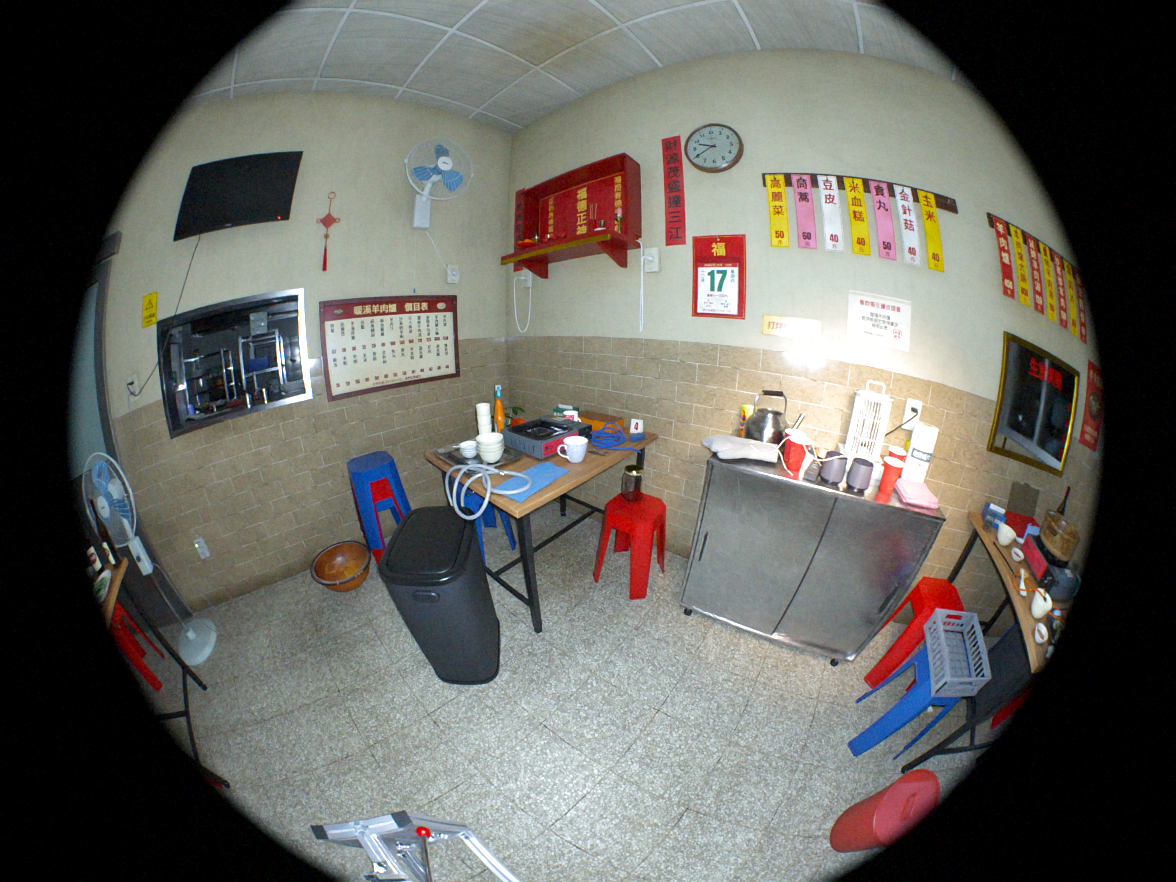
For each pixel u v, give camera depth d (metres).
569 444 1.223
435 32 0.502
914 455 0.707
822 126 0.646
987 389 0.508
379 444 1.649
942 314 0.614
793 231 0.955
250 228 0.706
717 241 1.179
